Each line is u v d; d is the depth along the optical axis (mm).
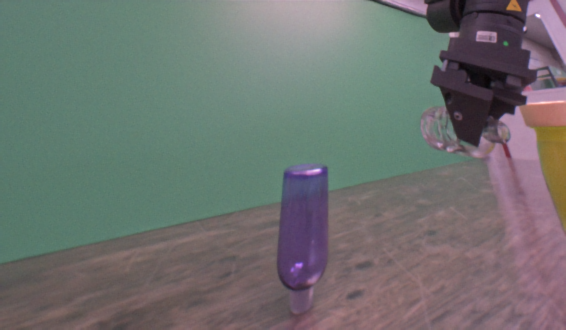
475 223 401
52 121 426
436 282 259
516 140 2271
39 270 321
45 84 440
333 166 681
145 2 589
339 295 246
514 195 535
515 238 345
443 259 301
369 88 885
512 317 209
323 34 871
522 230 368
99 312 239
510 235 354
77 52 482
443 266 287
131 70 518
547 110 262
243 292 258
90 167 428
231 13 704
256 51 698
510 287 246
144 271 307
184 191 484
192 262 323
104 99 475
